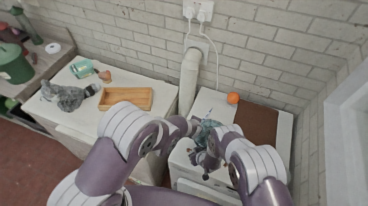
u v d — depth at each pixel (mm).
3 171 1819
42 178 1787
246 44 1007
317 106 1007
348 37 814
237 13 906
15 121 1985
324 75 976
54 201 347
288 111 1248
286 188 364
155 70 1429
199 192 1159
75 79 1351
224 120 1182
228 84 1266
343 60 889
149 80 1358
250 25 925
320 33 840
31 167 1843
